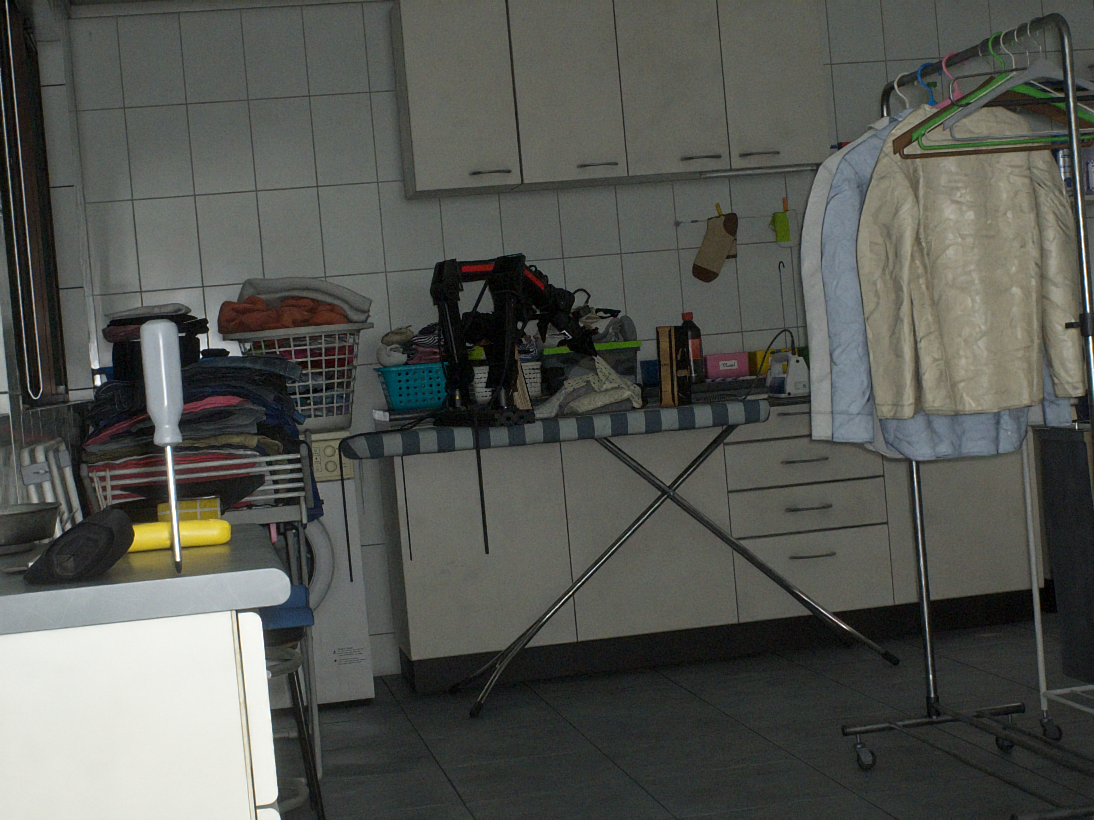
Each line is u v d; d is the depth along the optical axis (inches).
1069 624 178.22
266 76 254.58
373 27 257.02
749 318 266.99
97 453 181.15
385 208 257.70
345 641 236.50
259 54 254.36
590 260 262.83
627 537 233.28
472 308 260.03
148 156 251.99
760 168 256.14
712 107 252.99
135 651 58.99
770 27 254.24
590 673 245.94
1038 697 205.31
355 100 256.75
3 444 115.19
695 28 252.41
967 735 189.88
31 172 202.48
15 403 125.51
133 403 183.18
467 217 259.70
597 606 243.21
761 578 247.02
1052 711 197.50
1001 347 161.86
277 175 255.04
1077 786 165.61
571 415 229.32
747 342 267.00
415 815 176.75
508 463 240.88
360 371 257.43
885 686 219.43
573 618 242.68
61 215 227.95
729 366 255.53
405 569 238.76
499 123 247.94
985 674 221.21
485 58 247.48
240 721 59.60
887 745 188.66
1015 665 225.14
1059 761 152.99
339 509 236.12
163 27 252.06
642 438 243.91
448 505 239.60
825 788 173.29
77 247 228.34
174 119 252.51
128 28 251.25
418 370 241.91
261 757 59.79
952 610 254.70
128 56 251.31
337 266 256.67
